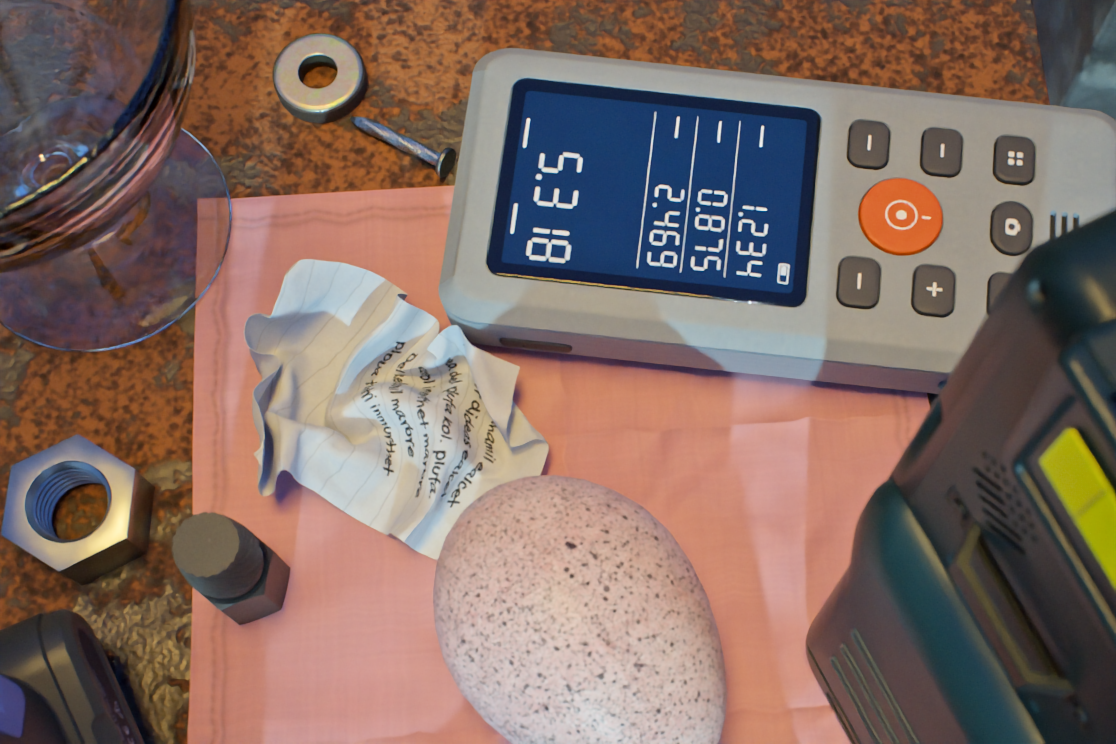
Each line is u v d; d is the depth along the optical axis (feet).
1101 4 2.077
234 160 1.324
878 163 1.220
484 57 1.255
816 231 1.204
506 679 1.030
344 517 1.231
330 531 1.228
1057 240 0.595
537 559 1.026
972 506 0.763
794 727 1.189
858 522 0.914
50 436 1.249
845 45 1.369
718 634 1.096
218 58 1.352
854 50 1.367
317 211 1.308
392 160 1.327
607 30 1.368
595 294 1.184
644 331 1.186
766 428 1.259
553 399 1.263
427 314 1.243
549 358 1.274
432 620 1.209
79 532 1.226
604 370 1.272
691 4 1.378
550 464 1.247
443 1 1.373
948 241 1.205
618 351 1.223
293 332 1.262
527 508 1.054
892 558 0.869
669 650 1.035
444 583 1.065
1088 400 0.556
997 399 0.670
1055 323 0.587
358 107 1.341
